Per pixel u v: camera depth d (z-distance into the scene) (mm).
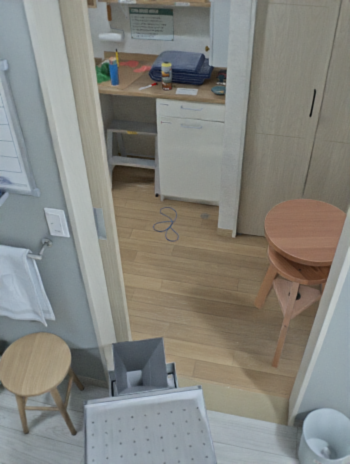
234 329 2498
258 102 2429
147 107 3411
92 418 1541
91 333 1953
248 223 2993
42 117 1274
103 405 1576
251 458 1976
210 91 2781
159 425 1520
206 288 2722
